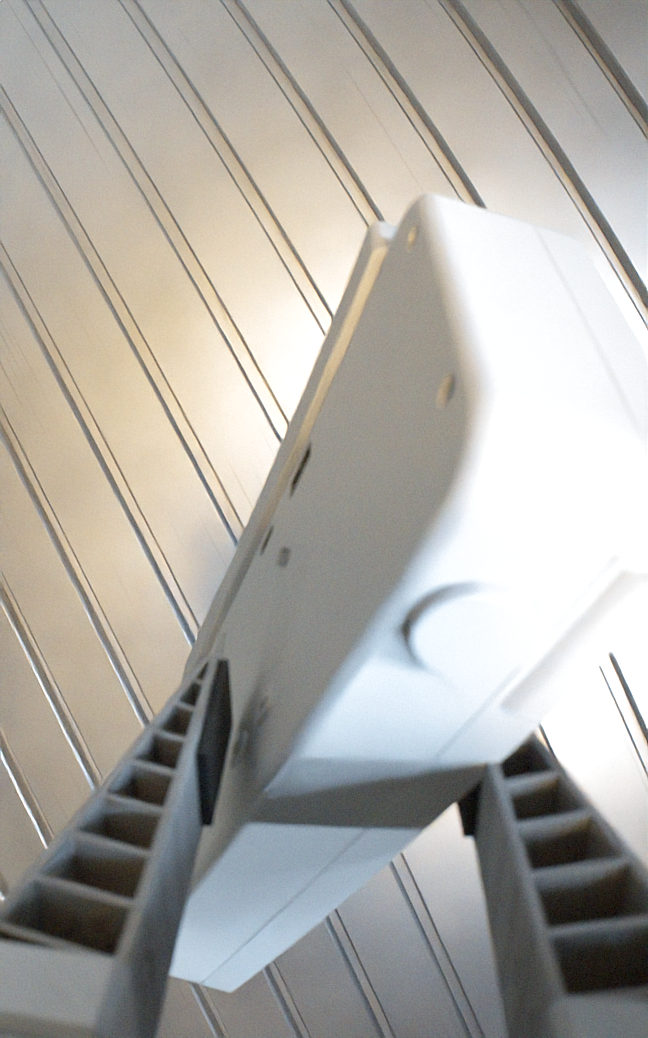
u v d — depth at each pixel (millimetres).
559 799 103
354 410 139
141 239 517
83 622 552
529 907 82
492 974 461
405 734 110
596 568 82
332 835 133
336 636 112
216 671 152
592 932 77
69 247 536
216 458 509
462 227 118
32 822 579
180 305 511
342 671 107
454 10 439
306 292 491
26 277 549
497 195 432
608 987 79
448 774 113
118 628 543
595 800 433
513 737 104
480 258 110
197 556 519
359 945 493
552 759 106
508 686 98
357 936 493
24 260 549
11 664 576
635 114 407
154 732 133
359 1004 495
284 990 526
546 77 414
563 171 426
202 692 144
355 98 457
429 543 89
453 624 91
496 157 430
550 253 117
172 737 131
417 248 122
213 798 133
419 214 126
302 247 478
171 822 110
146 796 126
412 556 91
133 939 89
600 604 86
